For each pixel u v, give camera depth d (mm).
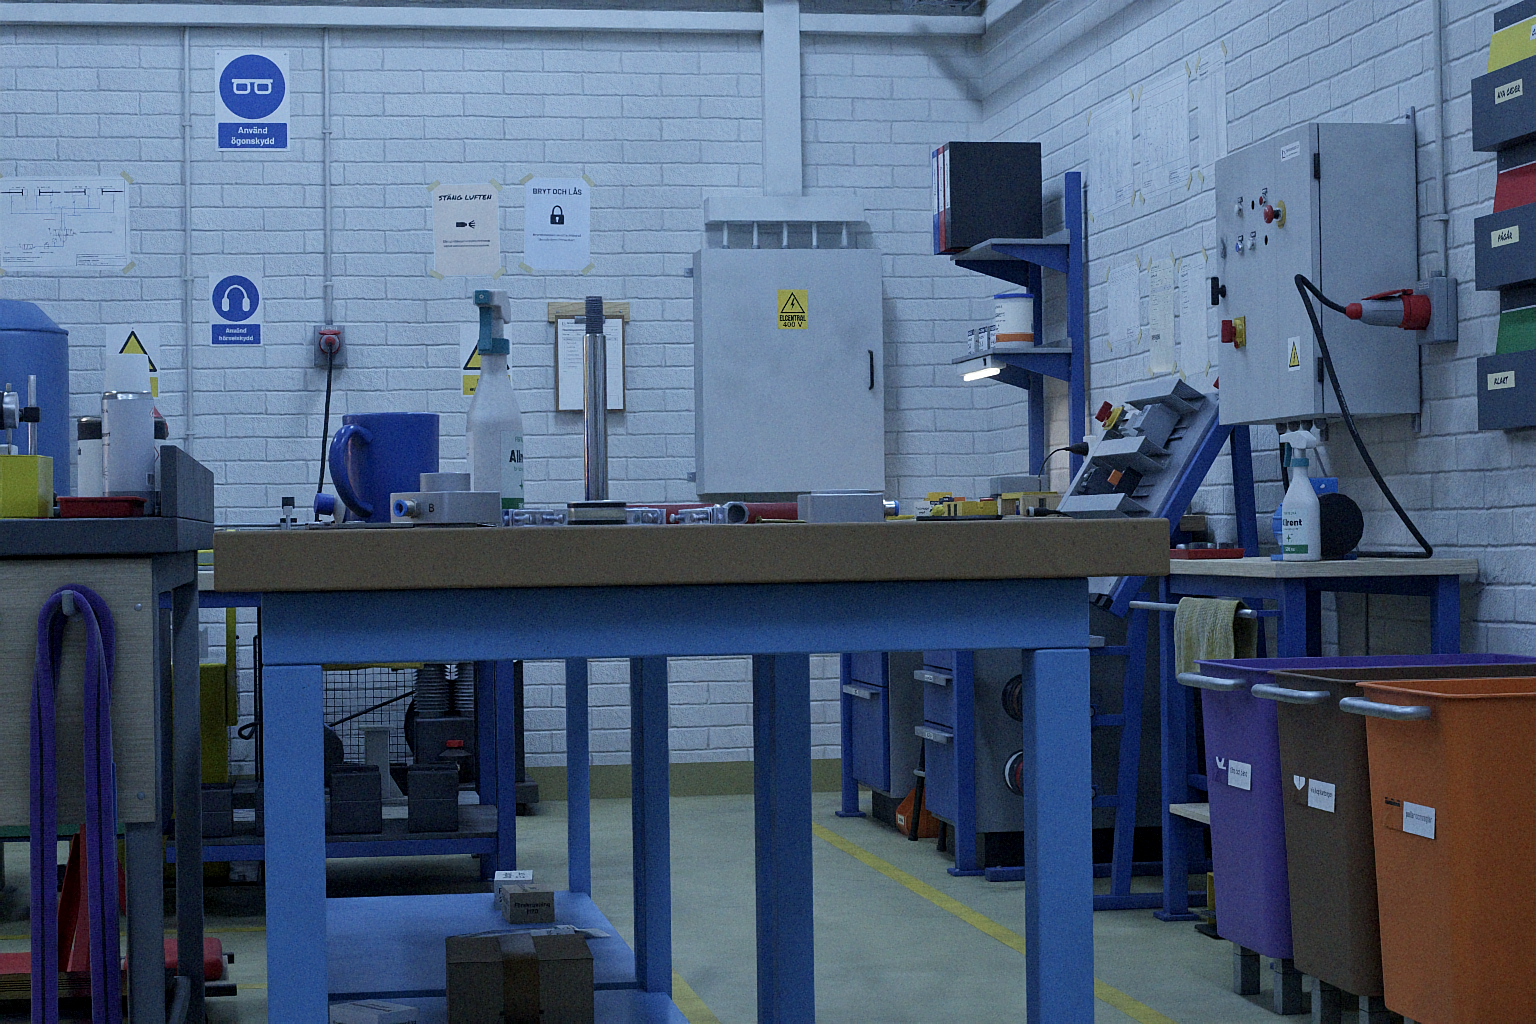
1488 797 4061
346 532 1823
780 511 2687
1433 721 4113
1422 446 5737
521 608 1871
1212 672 5117
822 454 9095
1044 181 8630
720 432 9040
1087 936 1934
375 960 4536
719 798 9100
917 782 7761
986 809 7050
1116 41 7847
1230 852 5070
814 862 7305
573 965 3818
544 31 9158
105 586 3075
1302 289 5518
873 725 8125
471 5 9119
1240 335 6098
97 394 8909
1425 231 5705
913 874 7019
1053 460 8573
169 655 6758
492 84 9128
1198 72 7132
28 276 8876
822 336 9099
